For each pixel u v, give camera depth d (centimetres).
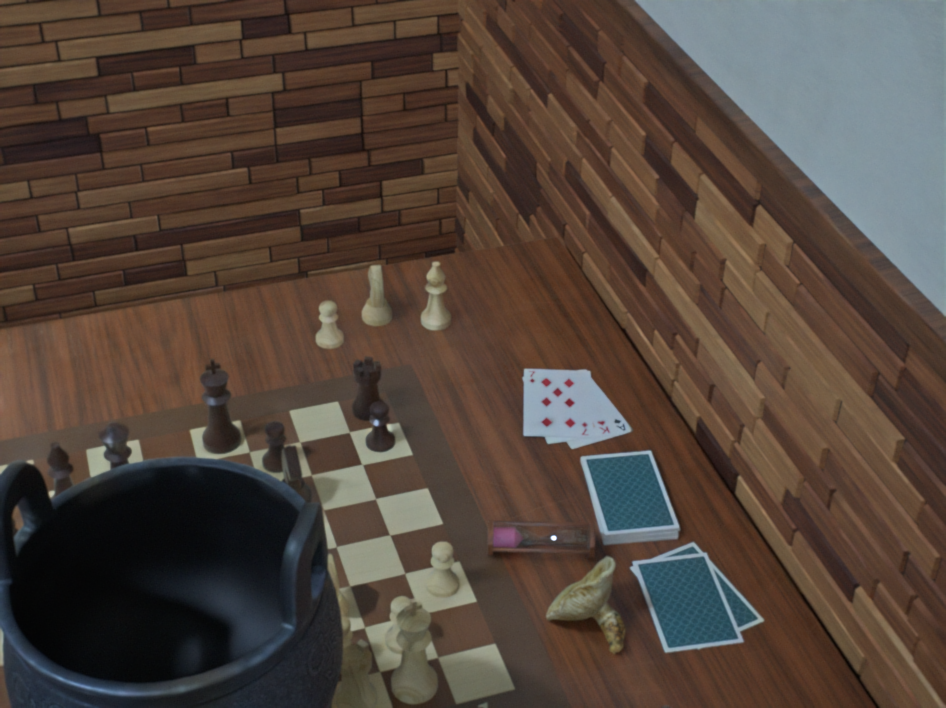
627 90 122.6
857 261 90.3
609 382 125.2
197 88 161.3
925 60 82.0
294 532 70.7
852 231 91.7
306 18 160.5
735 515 112.3
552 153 143.6
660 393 124.2
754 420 110.6
